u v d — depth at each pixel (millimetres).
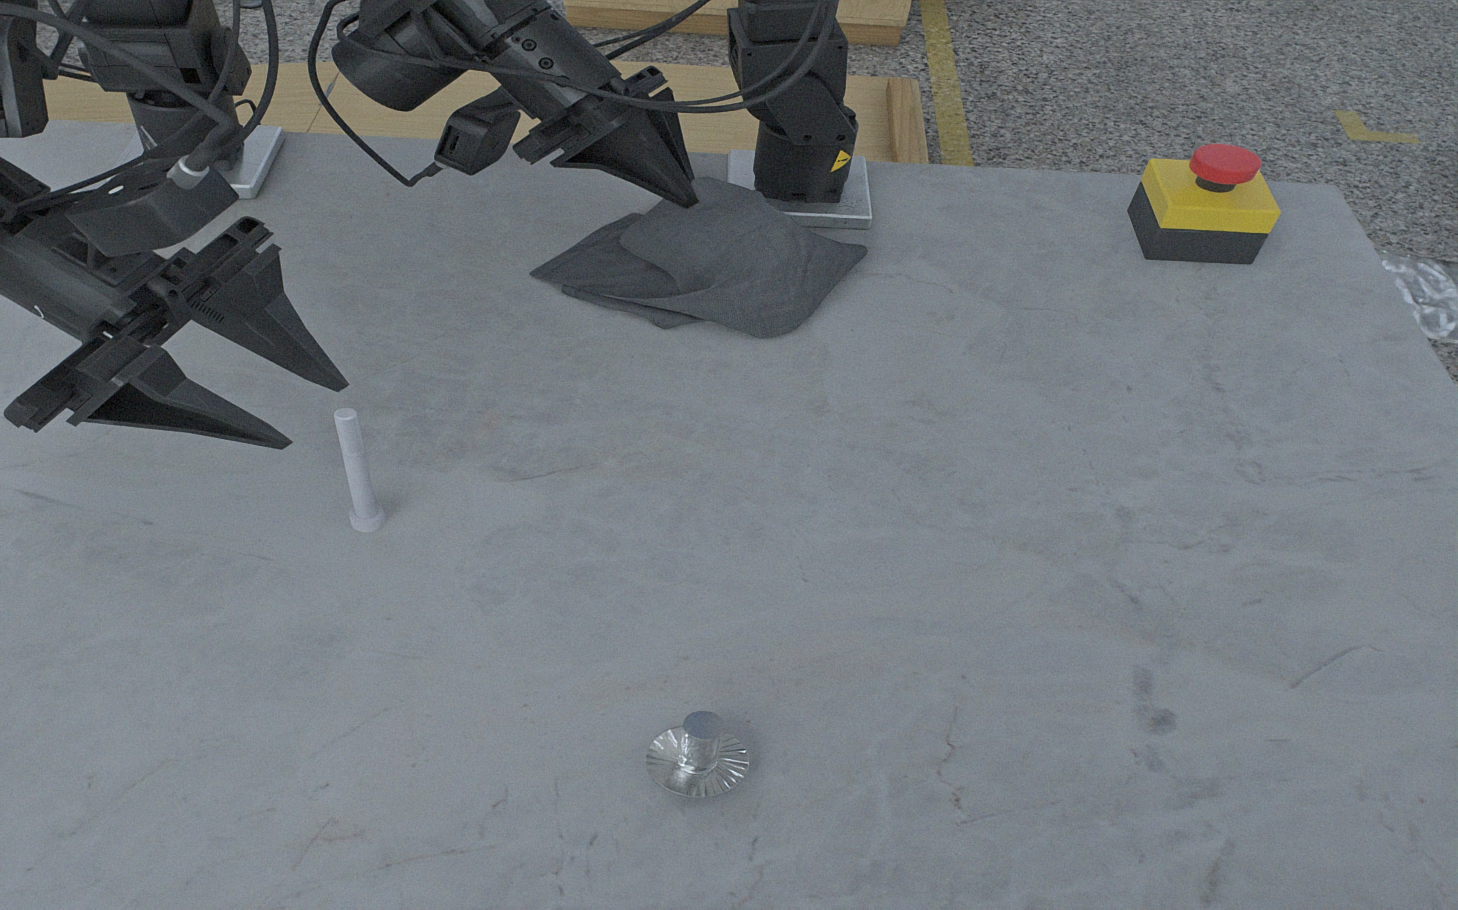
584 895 564
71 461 735
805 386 813
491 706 631
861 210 935
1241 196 904
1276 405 822
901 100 2259
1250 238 911
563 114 812
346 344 820
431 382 798
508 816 589
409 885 563
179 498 719
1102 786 616
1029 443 786
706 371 819
